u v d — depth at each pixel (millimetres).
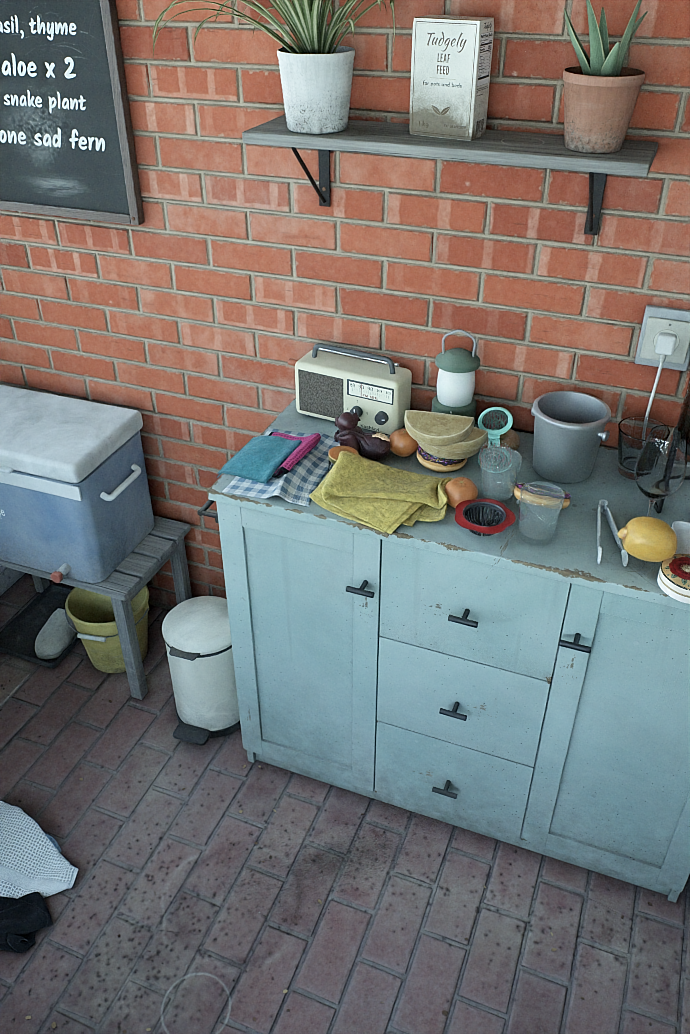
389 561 1613
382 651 1754
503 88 1510
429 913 1852
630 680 1559
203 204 1863
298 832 2021
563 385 1772
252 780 2145
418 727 1840
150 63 1734
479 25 1369
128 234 1977
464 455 1702
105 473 2072
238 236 1870
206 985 1728
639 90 1345
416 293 1787
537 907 1861
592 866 1922
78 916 1852
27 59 1808
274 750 2088
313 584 1735
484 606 1585
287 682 1938
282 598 1793
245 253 1886
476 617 1607
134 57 1736
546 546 1521
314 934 1818
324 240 1798
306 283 1870
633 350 1680
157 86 1751
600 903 1867
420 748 1875
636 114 1453
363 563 1641
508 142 1460
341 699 1899
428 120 1488
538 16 1429
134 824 2042
